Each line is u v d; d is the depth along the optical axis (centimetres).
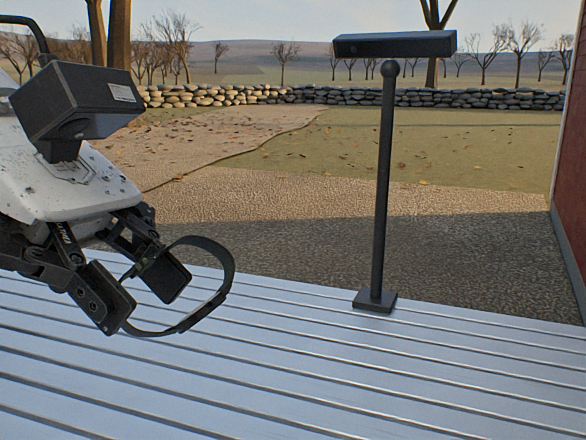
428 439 49.9
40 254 29.9
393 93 70.3
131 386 57.8
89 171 35.9
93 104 30.8
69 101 29.5
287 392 57.3
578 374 61.4
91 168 36.5
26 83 30.5
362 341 68.4
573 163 330.7
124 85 34.2
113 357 63.7
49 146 33.4
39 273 30.8
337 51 72.7
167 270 36.6
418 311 77.8
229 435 50.2
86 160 36.8
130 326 32.4
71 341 67.7
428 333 70.8
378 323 73.5
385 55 69.1
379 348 66.8
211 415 53.0
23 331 70.6
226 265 38.1
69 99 29.5
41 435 49.8
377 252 76.8
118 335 69.1
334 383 58.9
